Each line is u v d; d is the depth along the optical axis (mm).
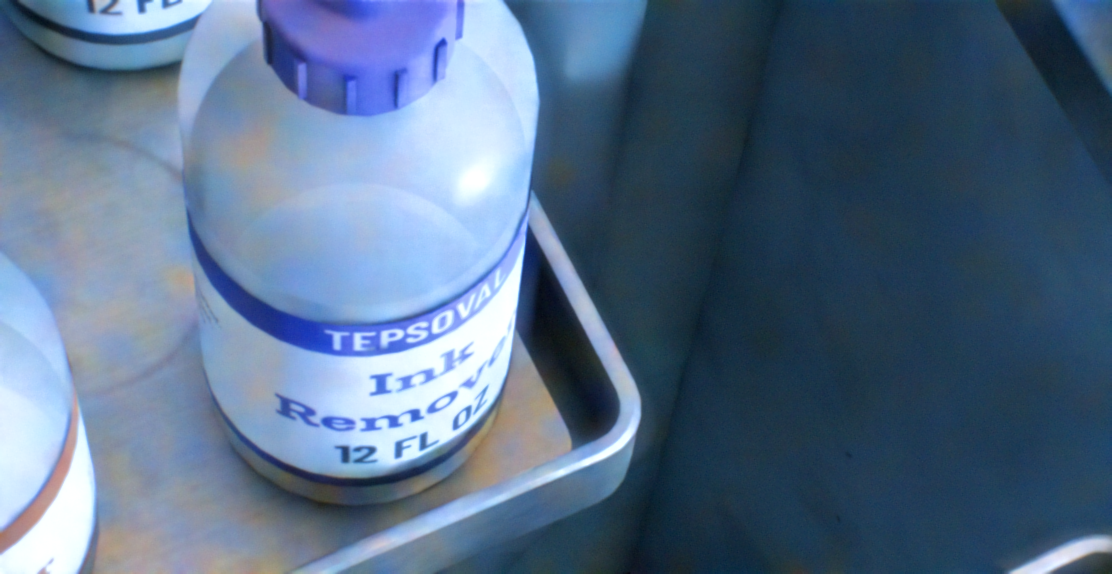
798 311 1088
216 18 479
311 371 515
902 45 898
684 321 1245
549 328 594
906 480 1047
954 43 860
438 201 469
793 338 1106
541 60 784
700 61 1022
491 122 473
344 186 465
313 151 464
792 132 1020
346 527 577
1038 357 891
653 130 1055
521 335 598
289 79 457
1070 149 813
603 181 868
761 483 1219
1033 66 815
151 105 616
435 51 453
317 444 546
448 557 567
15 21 615
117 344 591
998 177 867
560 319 585
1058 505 921
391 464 555
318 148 464
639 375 1278
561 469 555
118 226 603
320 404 528
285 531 575
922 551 1060
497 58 477
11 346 489
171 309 595
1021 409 920
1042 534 943
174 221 604
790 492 1185
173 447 582
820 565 1185
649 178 1092
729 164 1116
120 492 576
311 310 492
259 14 462
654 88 1024
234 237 482
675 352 1274
